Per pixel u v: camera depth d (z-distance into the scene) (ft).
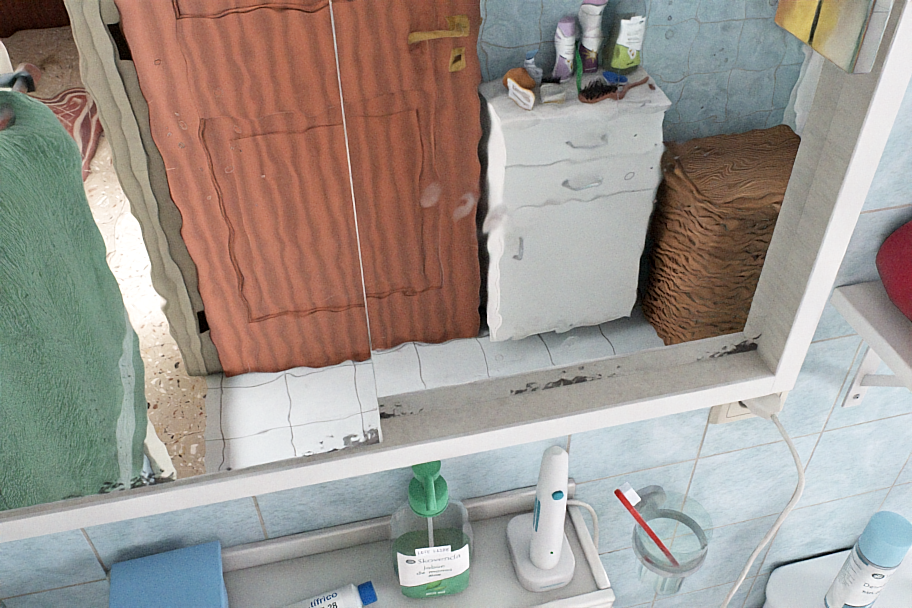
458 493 2.534
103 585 2.425
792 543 3.321
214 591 2.194
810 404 2.672
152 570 2.246
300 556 2.503
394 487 2.437
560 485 2.126
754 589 3.529
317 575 2.463
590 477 2.647
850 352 2.533
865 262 2.267
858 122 1.301
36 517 1.438
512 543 2.460
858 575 2.967
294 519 2.427
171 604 2.165
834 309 2.372
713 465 2.777
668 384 1.667
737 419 2.576
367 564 2.490
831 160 1.385
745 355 1.729
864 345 2.527
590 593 2.374
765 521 3.136
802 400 2.645
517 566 2.407
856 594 3.022
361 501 2.445
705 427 2.614
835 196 1.391
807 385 2.596
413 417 1.609
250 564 2.471
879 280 2.320
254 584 2.442
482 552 2.516
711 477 2.826
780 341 1.639
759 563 3.370
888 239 2.130
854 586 3.008
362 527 2.484
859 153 1.327
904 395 2.777
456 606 2.377
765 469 2.878
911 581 3.285
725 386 1.660
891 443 2.974
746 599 3.579
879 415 2.823
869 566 2.904
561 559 2.412
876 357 2.563
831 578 3.308
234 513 2.343
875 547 2.844
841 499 3.169
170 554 2.285
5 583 2.313
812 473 2.978
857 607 3.065
